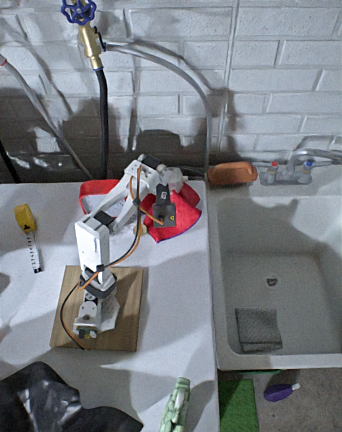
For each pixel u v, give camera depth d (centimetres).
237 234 121.5
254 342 113.5
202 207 88.4
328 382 154.9
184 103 93.7
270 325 115.9
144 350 70.9
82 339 70.9
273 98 92.1
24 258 82.1
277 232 120.5
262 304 122.2
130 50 74.1
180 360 69.7
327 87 88.9
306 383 155.0
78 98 92.2
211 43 78.8
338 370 157.4
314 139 105.3
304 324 118.2
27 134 103.3
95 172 118.9
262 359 81.7
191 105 94.3
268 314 116.1
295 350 113.9
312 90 90.3
